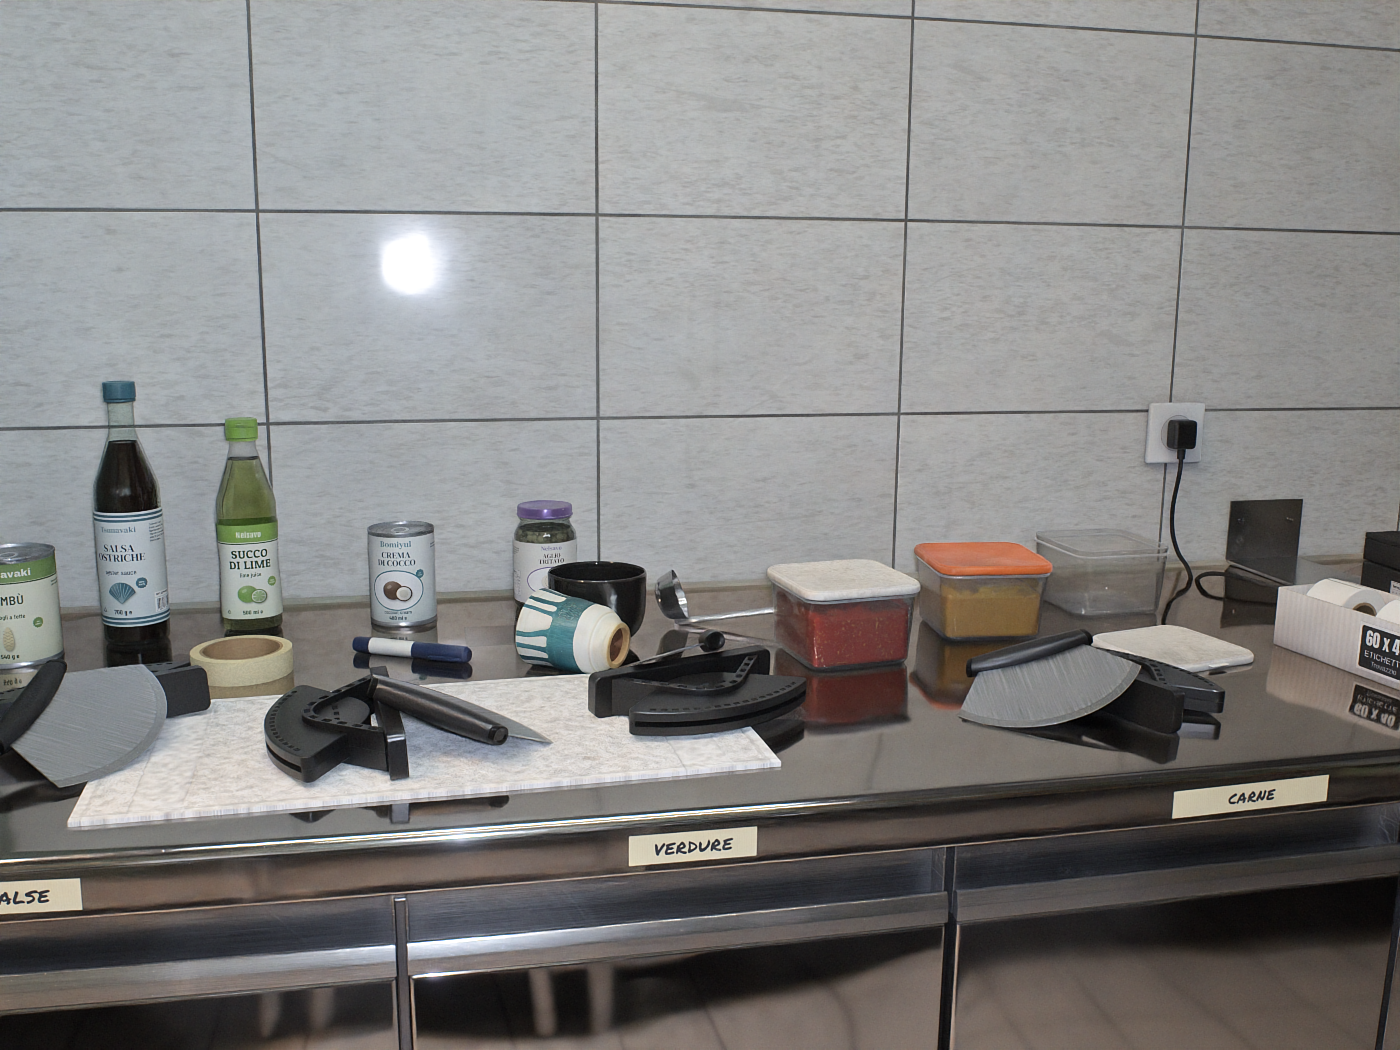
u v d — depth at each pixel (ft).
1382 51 5.733
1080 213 5.586
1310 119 5.724
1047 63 5.426
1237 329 5.849
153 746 3.573
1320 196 5.807
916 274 5.486
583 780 3.382
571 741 3.653
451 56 4.938
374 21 4.858
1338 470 6.102
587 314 5.237
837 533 5.640
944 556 4.805
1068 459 5.798
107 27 4.672
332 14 4.823
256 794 3.256
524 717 3.846
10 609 4.258
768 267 5.350
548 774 3.412
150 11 4.691
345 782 3.342
